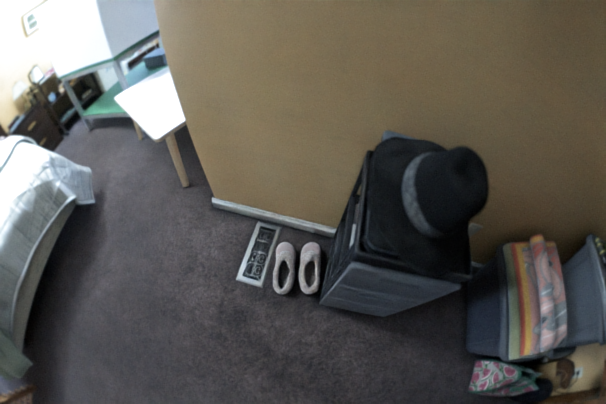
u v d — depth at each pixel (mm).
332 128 666
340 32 415
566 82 245
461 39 331
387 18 357
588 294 452
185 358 850
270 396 807
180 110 1042
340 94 561
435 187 369
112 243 1090
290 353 917
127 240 1113
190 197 1296
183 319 944
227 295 1030
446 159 349
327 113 625
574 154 375
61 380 582
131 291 971
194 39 475
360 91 538
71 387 588
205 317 964
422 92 484
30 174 618
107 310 891
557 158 429
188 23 430
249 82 585
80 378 643
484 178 340
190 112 720
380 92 524
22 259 563
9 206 487
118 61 1020
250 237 1195
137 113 1038
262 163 882
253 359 889
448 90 452
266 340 939
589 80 180
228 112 695
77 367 671
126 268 1029
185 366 830
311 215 1122
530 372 588
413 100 512
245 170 944
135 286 988
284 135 735
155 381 762
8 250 463
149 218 1200
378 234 477
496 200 691
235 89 613
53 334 715
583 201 471
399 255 435
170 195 1293
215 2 379
